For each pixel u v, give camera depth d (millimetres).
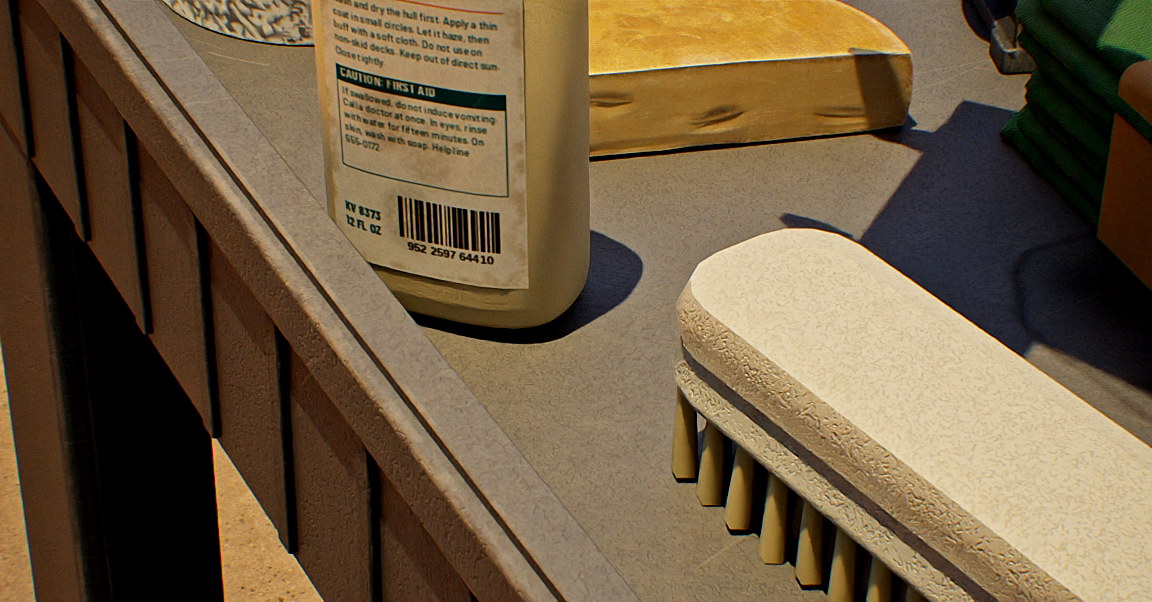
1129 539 547
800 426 596
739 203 765
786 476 608
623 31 789
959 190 774
